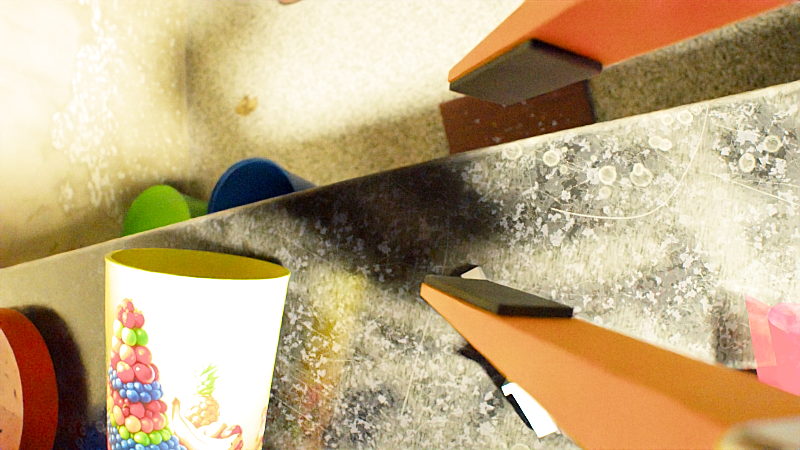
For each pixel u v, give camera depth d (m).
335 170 1.245
